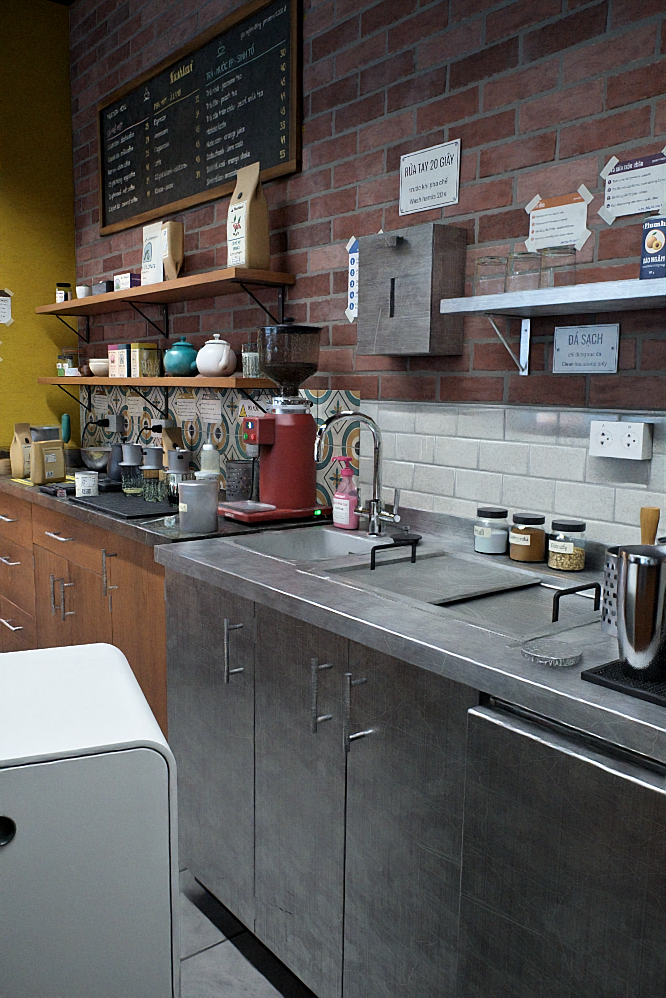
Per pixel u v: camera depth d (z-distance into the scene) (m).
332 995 1.530
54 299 3.865
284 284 2.532
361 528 2.192
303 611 1.460
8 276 3.724
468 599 1.563
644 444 1.610
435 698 1.244
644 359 1.630
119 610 2.370
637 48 1.586
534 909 1.068
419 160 2.064
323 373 2.458
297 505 2.291
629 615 1.030
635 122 1.602
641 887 0.938
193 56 2.883
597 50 1.654
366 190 2.237
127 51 3.303
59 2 3.694
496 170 1.879
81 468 3.611
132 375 3.150
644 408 1.640
